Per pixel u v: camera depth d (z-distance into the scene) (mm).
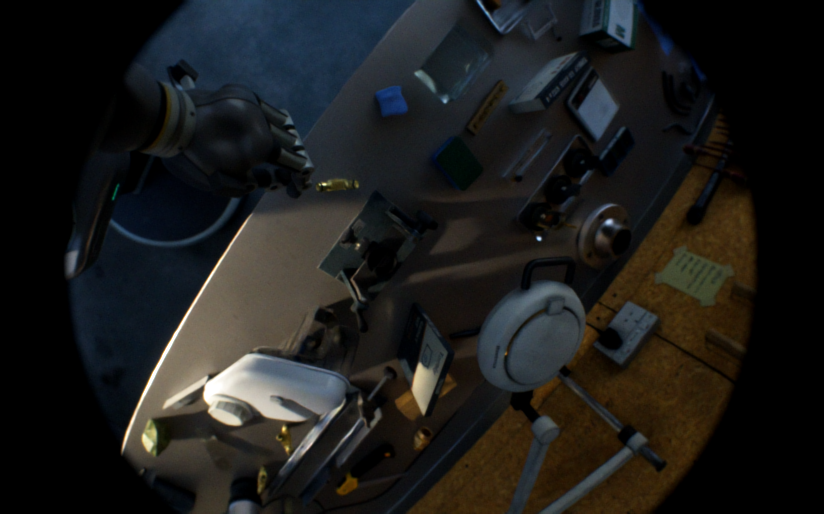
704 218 706
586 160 693
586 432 675
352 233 526
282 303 618
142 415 595
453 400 875
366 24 1229
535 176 706
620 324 718
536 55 606
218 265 553
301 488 787
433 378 568
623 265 849
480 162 651
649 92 733
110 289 1238
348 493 882
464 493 813
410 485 960
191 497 688
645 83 719
